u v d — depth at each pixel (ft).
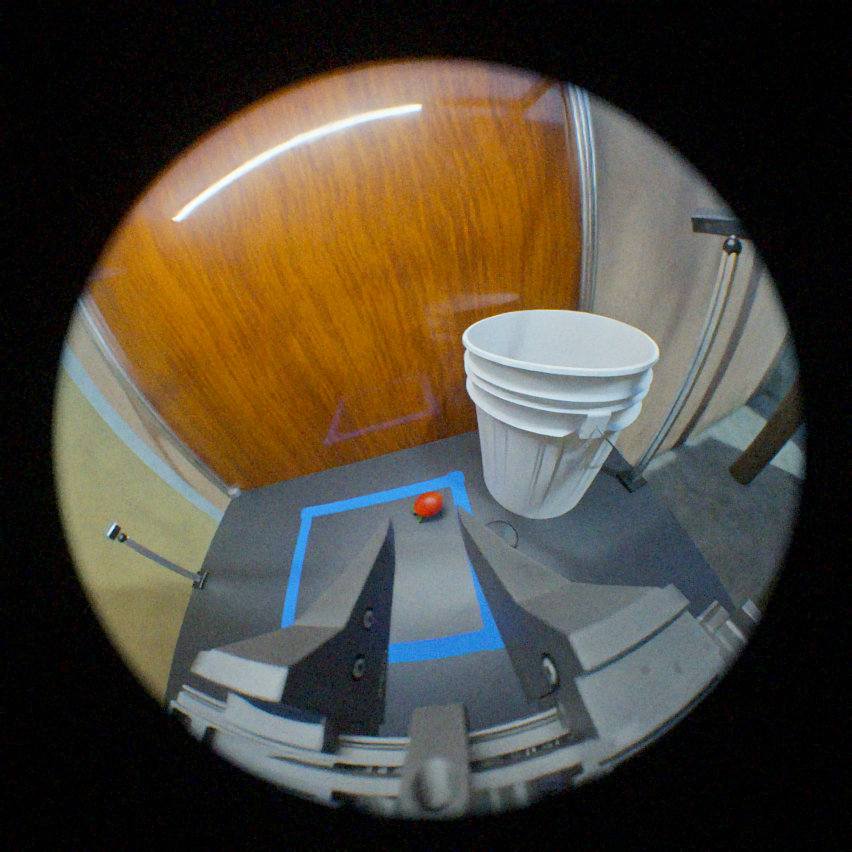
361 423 1.942
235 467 2.022
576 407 0.692
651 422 3.031
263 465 2.074
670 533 0.948
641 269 1.331
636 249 1.204
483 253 1.171
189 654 0.803
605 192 0.902
